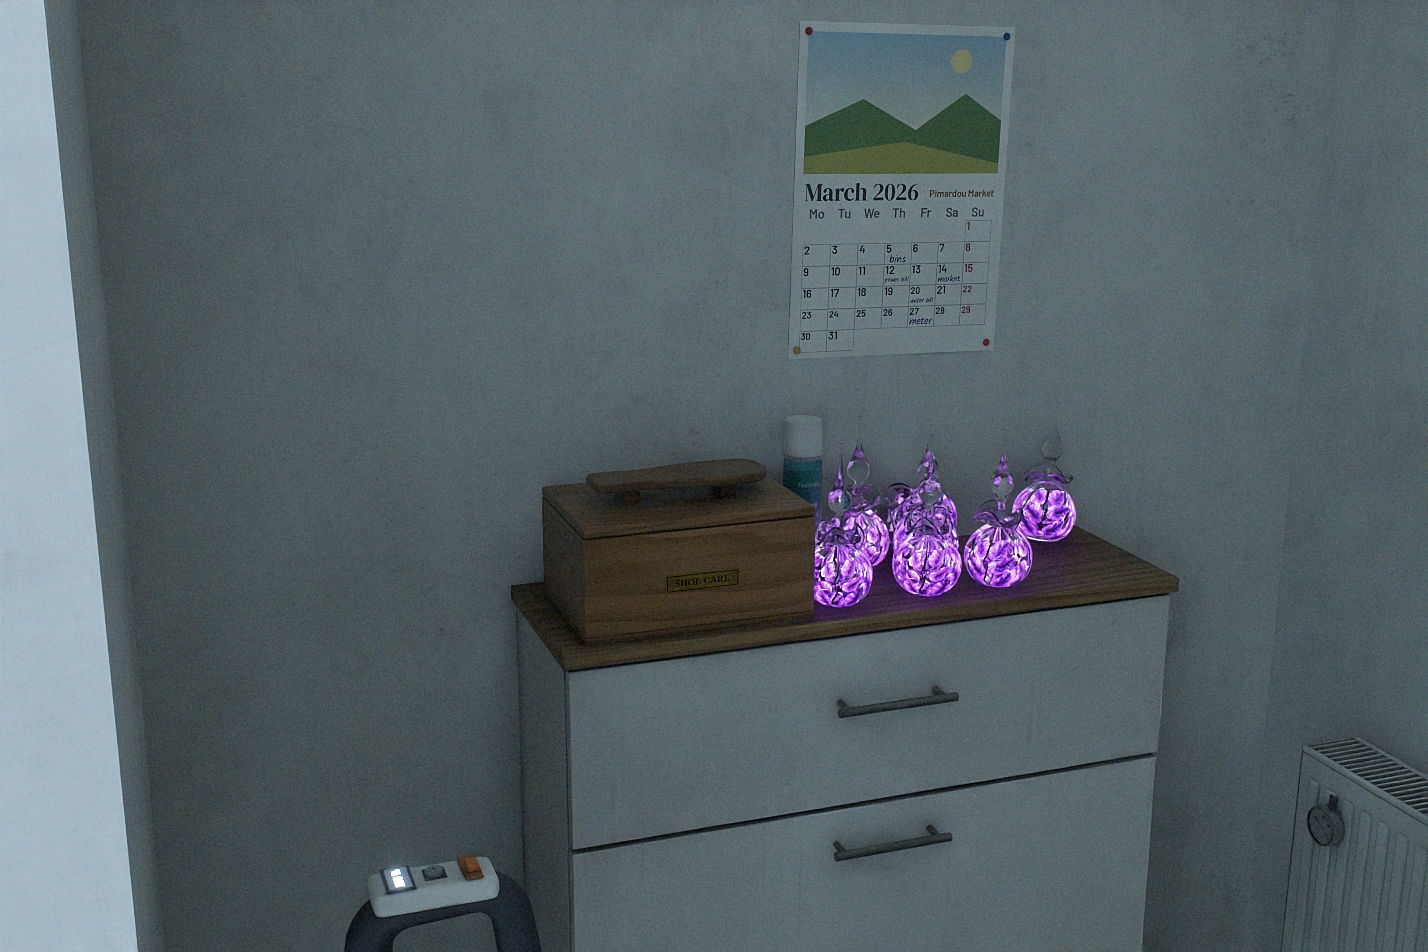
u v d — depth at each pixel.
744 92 1.990
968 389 2.202
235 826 1.999
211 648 1.934
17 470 0.671
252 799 1.998
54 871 0.717
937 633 1.982
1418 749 2.229
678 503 1.903
